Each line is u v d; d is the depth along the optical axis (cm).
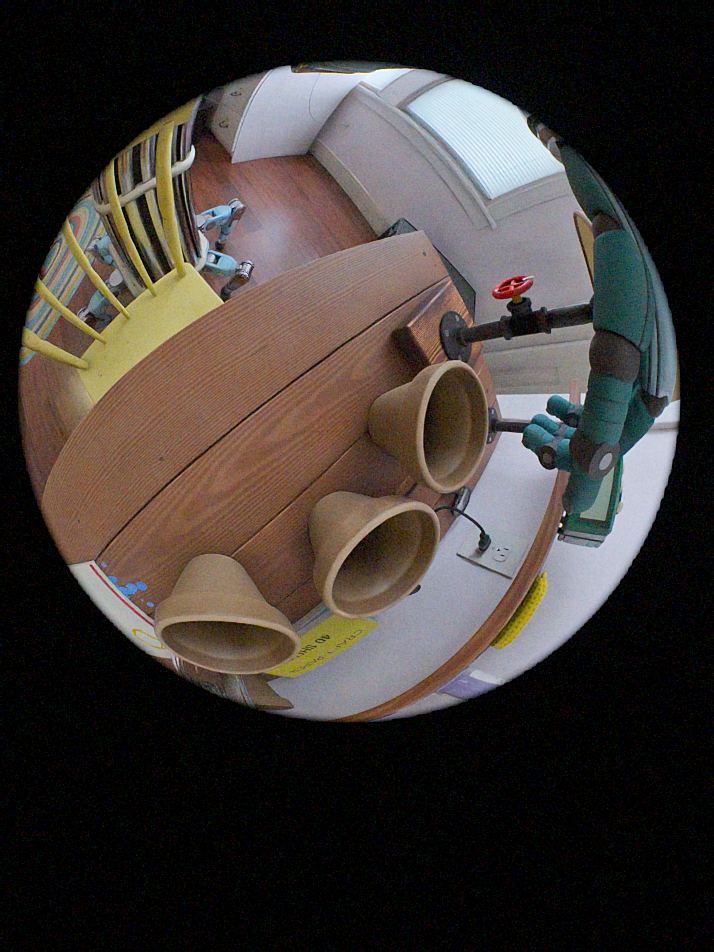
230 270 58.2
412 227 77.5
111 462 10.7
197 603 6.8
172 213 20.3
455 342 26.2
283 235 90.5
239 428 17.0
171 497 13.5
